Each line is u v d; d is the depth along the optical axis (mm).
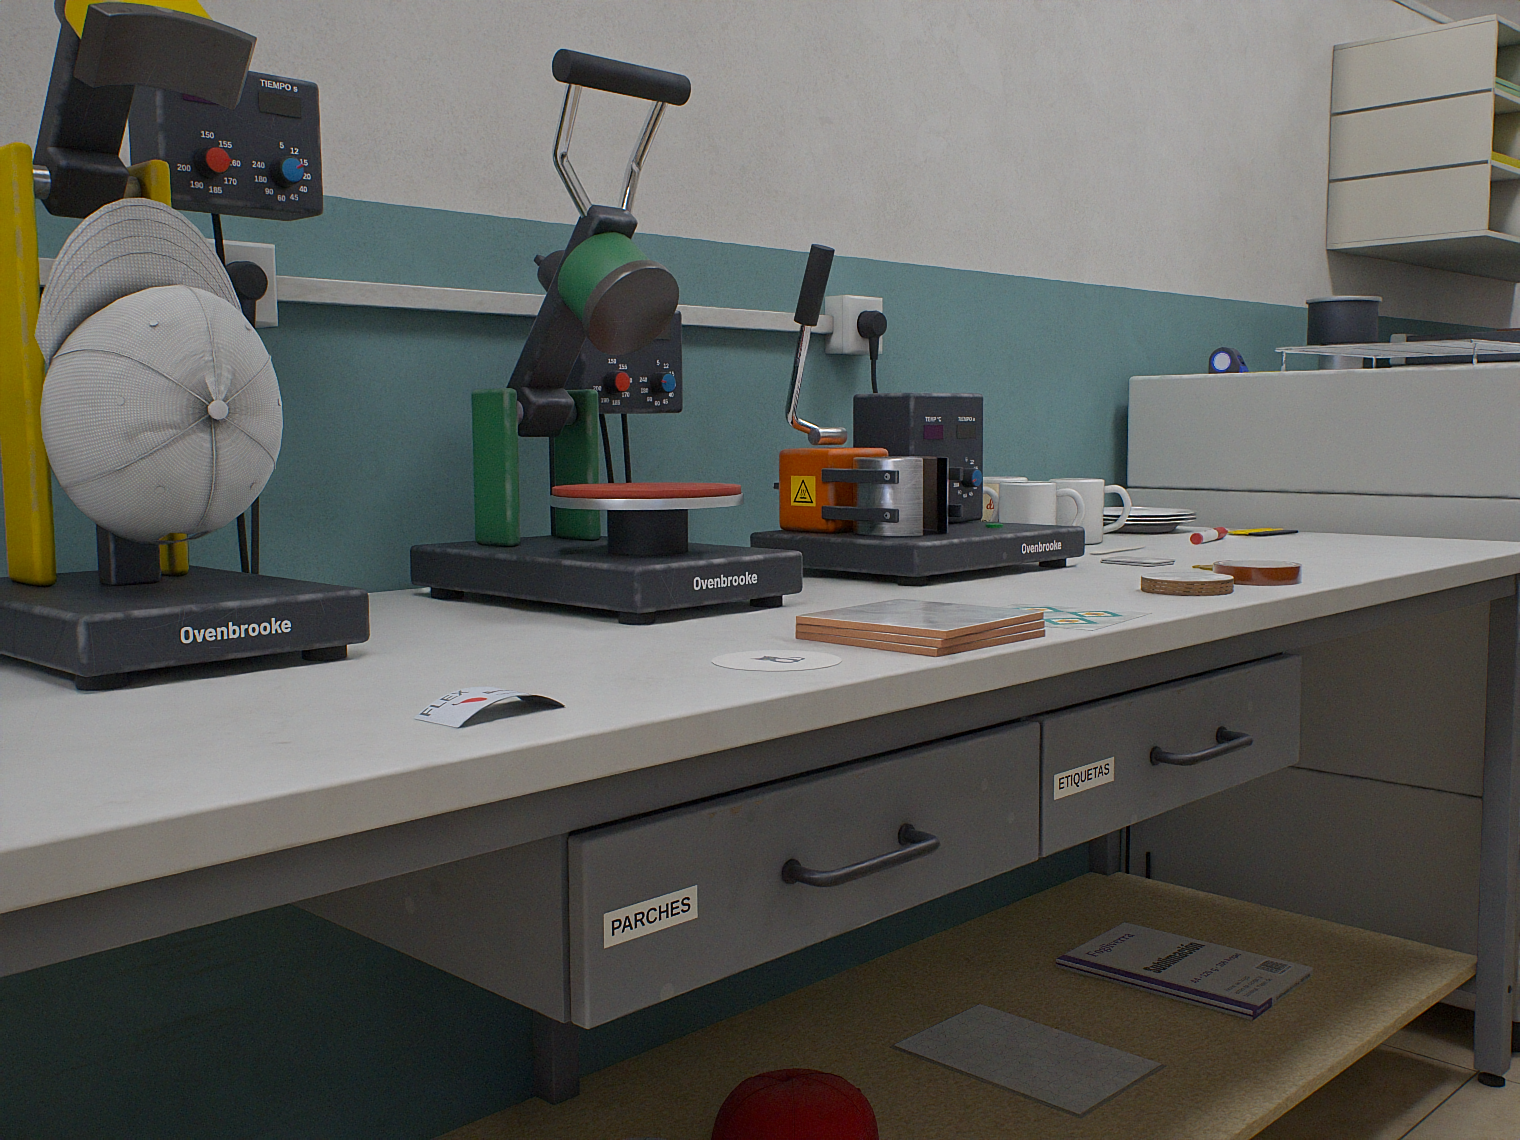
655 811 1368
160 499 1082
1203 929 2363
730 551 1475
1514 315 4139
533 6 1737
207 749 842
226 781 766
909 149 2239
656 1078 1837
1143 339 2755
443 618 1404
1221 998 2043
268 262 1479
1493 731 2172
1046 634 1273
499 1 1703
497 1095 1799
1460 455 2290
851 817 1095
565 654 1179
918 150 2255
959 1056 1888
